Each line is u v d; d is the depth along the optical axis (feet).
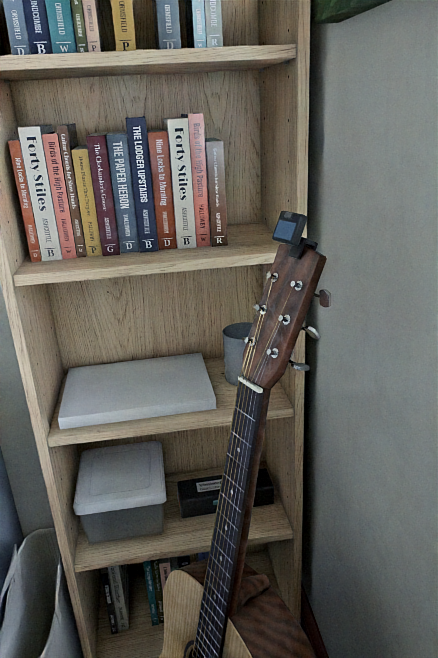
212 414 3.304
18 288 2.849
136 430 3.214
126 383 3.568
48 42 2.608
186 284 3.788
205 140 3.021
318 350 3.219
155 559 3.627
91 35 2.622
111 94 3.250
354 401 2.701
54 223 2.921
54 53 2.606
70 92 3.212
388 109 2.018
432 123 1.730
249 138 3.471
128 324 3.838
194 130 2.866
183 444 4.304
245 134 3.458
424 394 1.969
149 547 3.656
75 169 2.849
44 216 2.899
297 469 3.490
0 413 4.090
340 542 3.179
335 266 2.773
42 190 2.846
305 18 2.478
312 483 3.676
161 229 3.051
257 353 2.124
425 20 1.708
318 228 2.982
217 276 3.800
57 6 2.534
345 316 2.703
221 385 3.640
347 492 2.956
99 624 4.261
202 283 3.804
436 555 2.006
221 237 3.090
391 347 2.207
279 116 2.966
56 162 2.811
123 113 3.300
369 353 2.444
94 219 2.963
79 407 3.309
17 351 2.887
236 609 2.373
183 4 3.125
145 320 3.846
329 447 3.201
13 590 3.833
